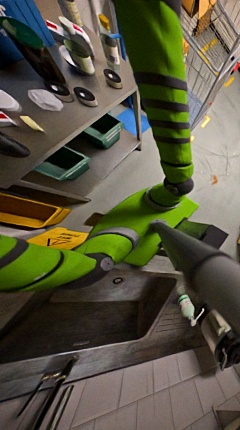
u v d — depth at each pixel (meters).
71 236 1.011
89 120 0.561
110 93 0.598
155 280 1.049
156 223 0.515
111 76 0.582
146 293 1.013
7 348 0.487
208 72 1.850
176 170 0.349
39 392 0.453
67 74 0.518
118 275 0.904
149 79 0.196
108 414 0.455
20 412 0.384
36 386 0.460
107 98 0.592
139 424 0.455
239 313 0.054
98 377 0.541
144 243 0.553
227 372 0.737
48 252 0.225
